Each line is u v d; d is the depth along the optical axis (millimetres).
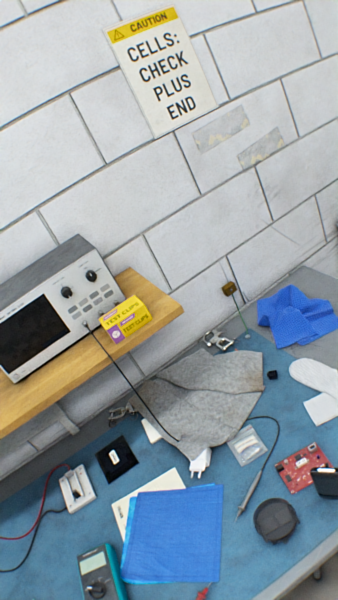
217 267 1144
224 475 796
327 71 1067
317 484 607
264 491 725
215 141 998
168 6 808
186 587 627
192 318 1170
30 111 788
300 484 695
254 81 980
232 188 1072
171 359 1197
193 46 873
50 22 723
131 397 1100
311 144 1137
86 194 906
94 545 775
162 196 992
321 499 658
